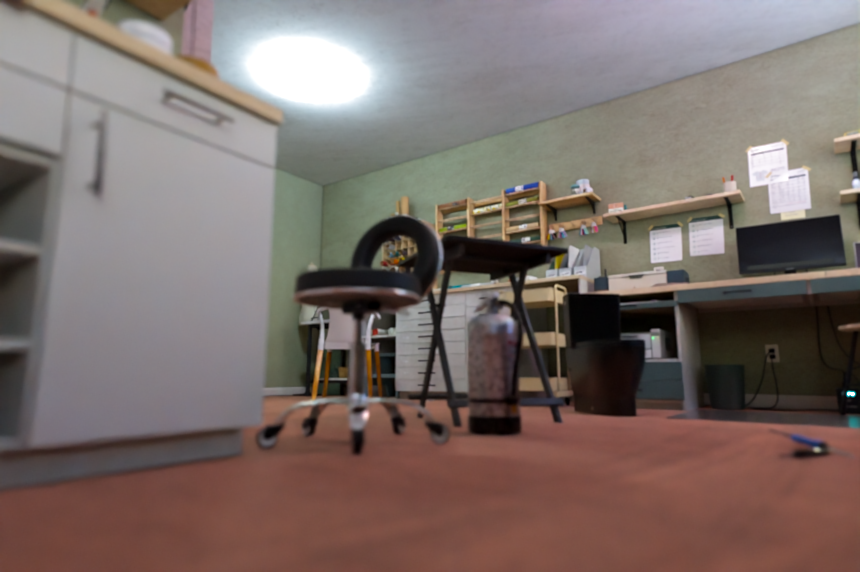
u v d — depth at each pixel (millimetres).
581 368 2893
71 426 1021
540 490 924
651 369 3271
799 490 955
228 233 1325
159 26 1877
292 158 5622
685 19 3482
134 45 1165
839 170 3511
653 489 941
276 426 1492
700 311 3762
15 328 1053
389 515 758
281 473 1091
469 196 5158
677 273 3516
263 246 1405
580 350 2884
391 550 607
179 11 1943
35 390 988
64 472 1066
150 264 1164
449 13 3398
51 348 1006
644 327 4066
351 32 3583
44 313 1012
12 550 634
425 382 2492
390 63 3928
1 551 631
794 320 3539
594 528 697
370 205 5918
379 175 5897
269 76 4106
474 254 2410
